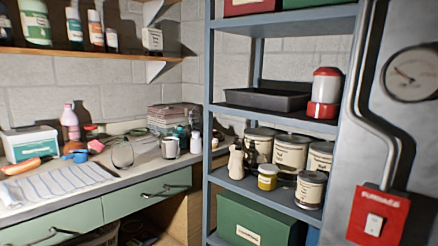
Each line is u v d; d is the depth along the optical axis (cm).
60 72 124.6
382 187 48.8
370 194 49.1
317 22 80.8
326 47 113.1
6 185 84.7
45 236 77.2
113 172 99.8
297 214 92.7
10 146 99.4
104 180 92.2
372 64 48.7
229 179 116.9
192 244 139.7
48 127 113.4
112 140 141.7
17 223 74.0
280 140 115.3
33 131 106.3
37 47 101.5
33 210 75.2
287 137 120.7
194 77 172.0
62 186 86.7
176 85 178.2
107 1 133.4
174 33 168.0
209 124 114.5
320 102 86.8
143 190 104.8
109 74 142.3
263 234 112.0
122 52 139.0
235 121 156.3
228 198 121.8
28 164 98.1
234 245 125.6
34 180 90.3
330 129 78.8
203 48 161.4
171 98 177.4
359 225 51.6
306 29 95.7
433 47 40.9
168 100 175.9
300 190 94.4
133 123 157.6
